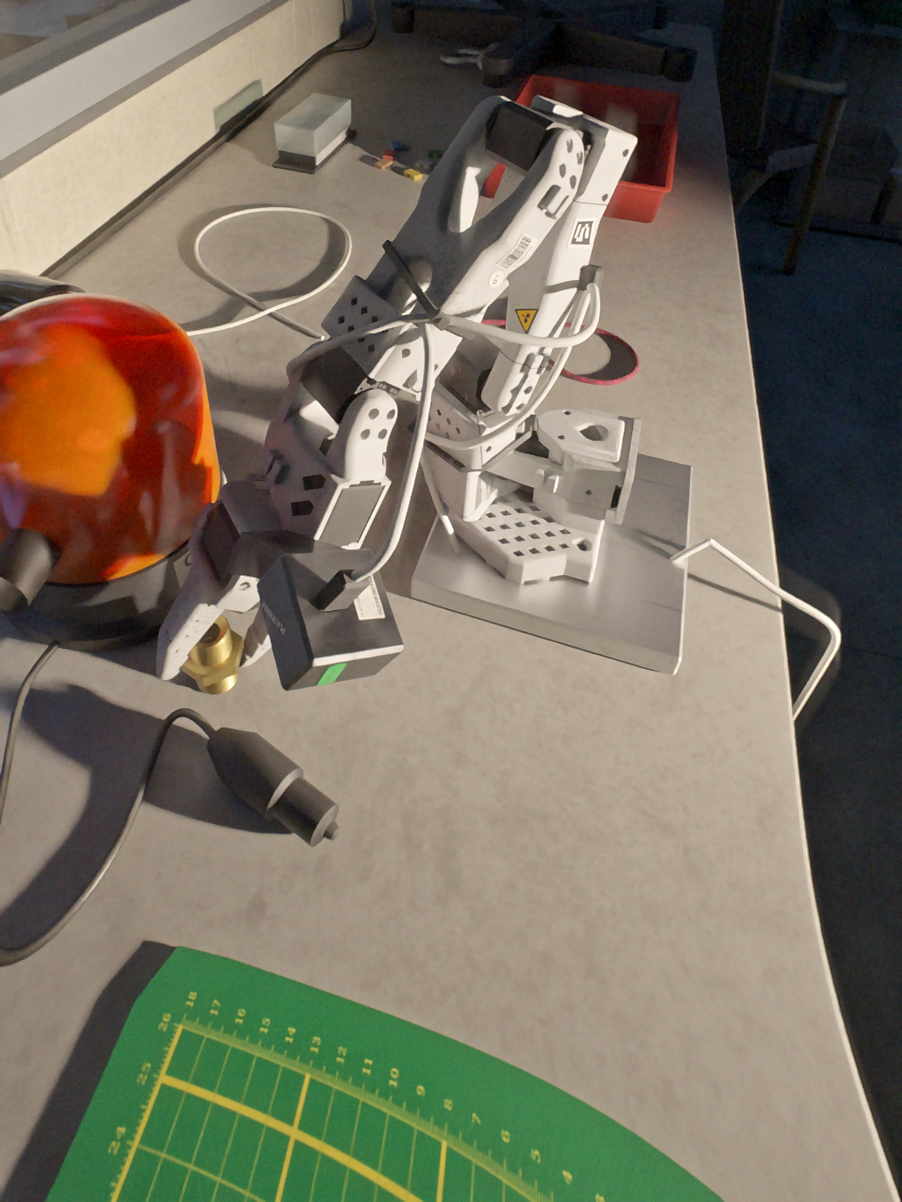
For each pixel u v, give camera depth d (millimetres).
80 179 720
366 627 290
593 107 1054
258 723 389
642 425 576
